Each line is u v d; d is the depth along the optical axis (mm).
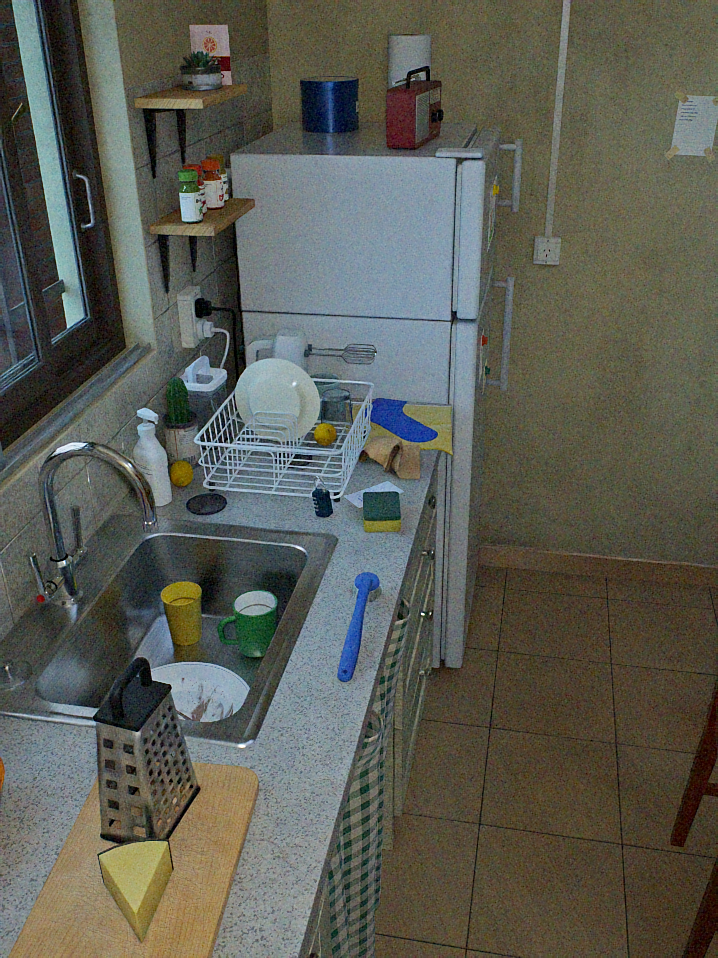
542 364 2862
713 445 2879
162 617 1807
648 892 2073
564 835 2214
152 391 1988
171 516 1814
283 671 1402
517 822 2249
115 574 1639
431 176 2055
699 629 2901
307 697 1352
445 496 2439
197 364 2005
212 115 2204
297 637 1474
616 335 2776
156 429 2025
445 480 2409
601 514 3064
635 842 2193
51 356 1713
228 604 1795
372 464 1996
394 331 2241
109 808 1089
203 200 1950
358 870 1649
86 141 1783
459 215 2095
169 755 1099
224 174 2048
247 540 1730
